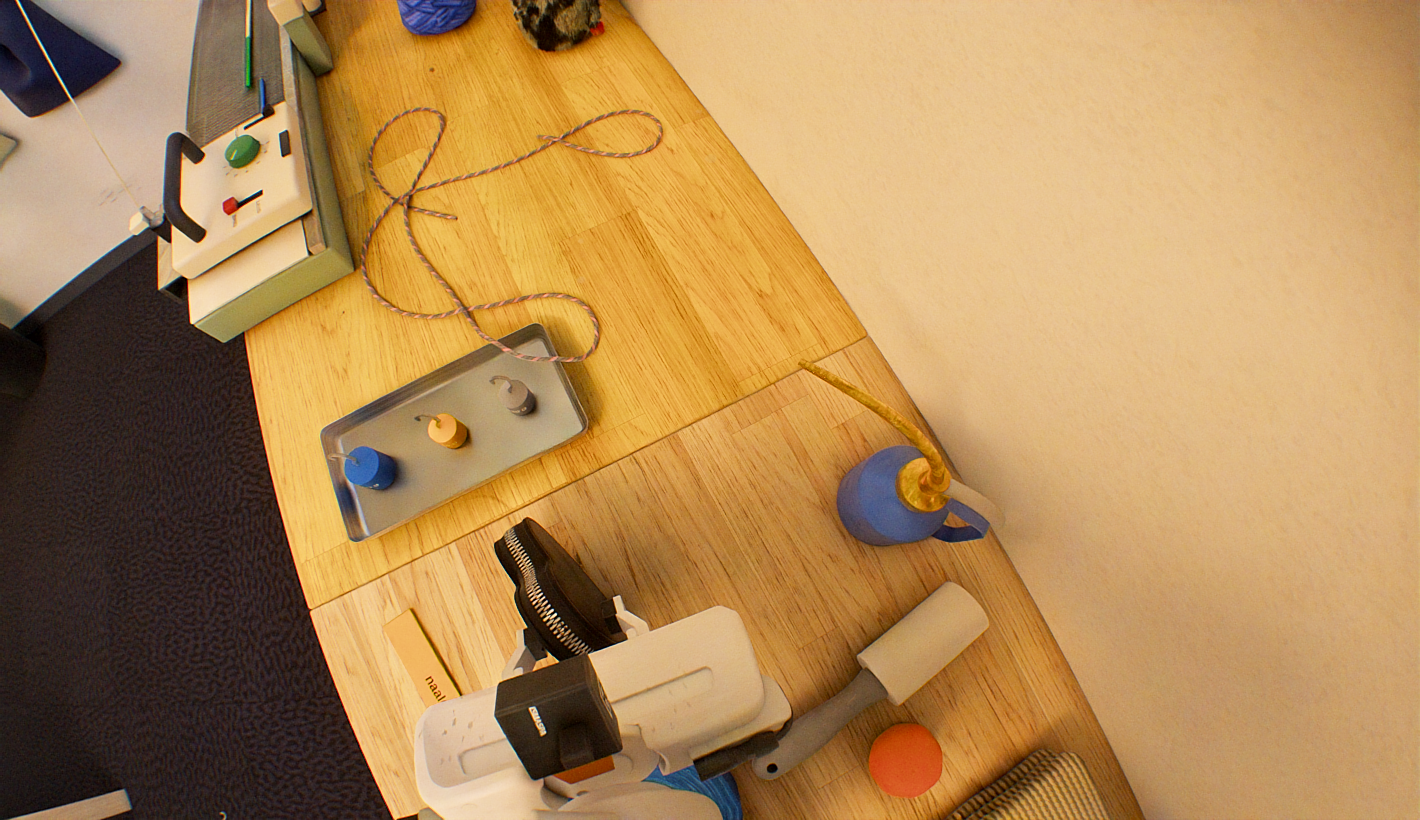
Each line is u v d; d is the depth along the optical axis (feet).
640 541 1.503
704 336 1.704
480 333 1.635
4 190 3.081
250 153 1.520
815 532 1.519
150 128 3.772
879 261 1.473
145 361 4.269
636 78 2.069
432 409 1.601
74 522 3.720
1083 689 1.370
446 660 1.381
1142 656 1.079
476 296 1.737
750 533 1.516
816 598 1.461
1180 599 0.914
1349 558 0.538
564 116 1.996
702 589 1.465
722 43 1.643
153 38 3.156
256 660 3.492
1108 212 0.761
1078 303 0.907
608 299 1.739
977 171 0.987
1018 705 1.362
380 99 2.042
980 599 1.461
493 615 1.426
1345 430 0.509
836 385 1.019
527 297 1.722
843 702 1.273
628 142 1.953
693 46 1.841
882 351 1.697
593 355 1.677
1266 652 0.726
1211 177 0.574
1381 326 0.424
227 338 1.640
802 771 1.311
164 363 4.266
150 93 3.516
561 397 1.621
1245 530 0.721
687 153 1.939
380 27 2.214
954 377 1.395
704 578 1.474
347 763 3.297
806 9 1.186
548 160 1.922
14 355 3.775
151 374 4.227
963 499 1.128
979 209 1.034
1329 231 0.450
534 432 1.586
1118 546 1.049
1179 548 0.881
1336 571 0.564
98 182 3.786
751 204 1.869
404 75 2.089
